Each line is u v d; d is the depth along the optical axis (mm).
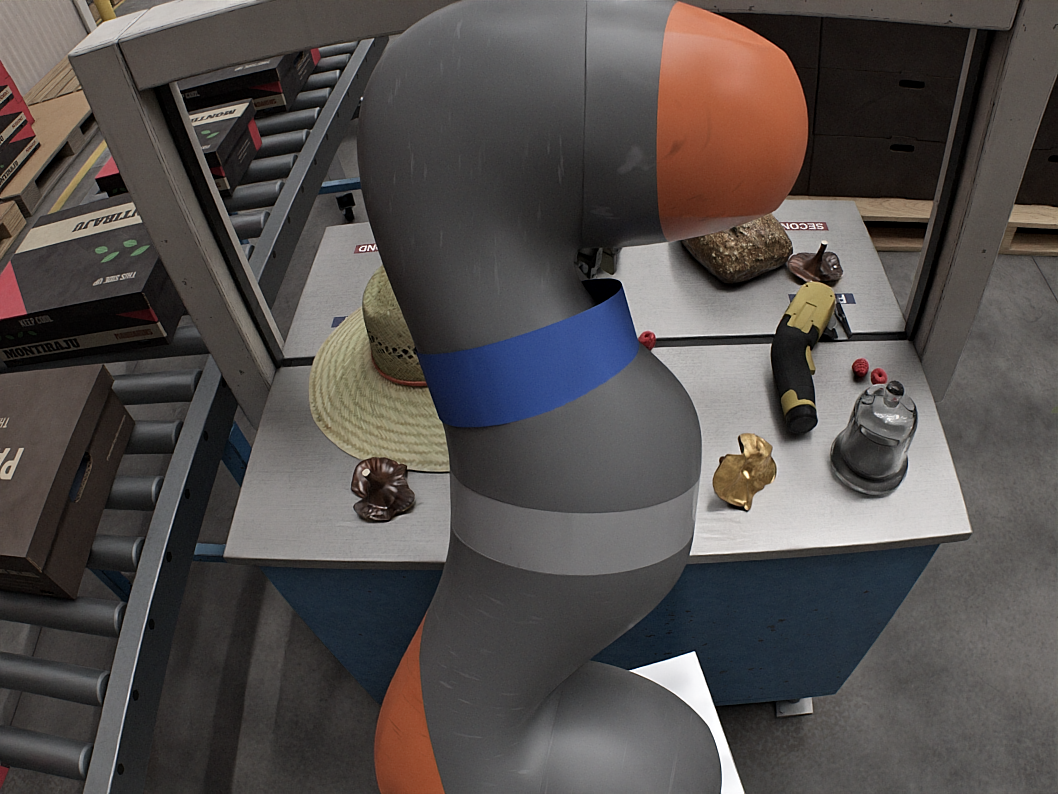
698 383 973
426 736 430
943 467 846
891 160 2103
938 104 1922
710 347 1009
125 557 902
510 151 316
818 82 1934
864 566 883
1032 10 567
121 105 695
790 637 1057
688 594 941
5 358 1158
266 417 1020
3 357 1156
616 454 359
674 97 302
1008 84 629
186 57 657
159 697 847
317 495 928
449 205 331
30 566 777
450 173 326
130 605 862
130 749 760
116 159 750
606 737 434
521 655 393
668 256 1132
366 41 1854
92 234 1184
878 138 2048
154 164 760
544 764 424
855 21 1763
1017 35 587
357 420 977
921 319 940
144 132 725
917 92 1904
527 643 389
